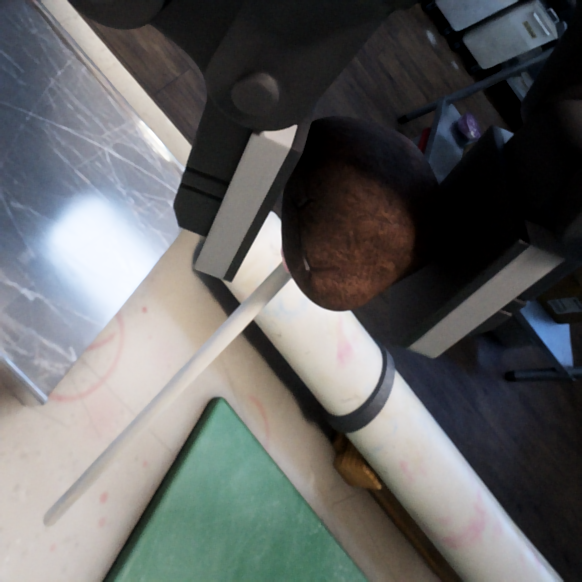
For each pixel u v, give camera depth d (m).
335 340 0.243
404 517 0.281
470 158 0.076
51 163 0.220
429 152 1.810
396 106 2.346
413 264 0.069
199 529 0.200
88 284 0.208
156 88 1.334
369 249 0.066
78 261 0.209
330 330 0.243
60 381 0.197
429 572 0.282
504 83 3.962
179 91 1.389
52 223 0.208
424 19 3.250
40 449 0.182
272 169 0.056
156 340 0.232
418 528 0.285
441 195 0.081
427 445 0.254
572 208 0.052
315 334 0.239
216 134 0.060
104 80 0.256
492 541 0.257
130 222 0.234
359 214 0.064
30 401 0.178
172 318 0.242
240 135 0.059
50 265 0.200
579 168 0.053
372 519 0.271
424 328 0.070
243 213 0.062
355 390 0.242
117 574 0.176
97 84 0.256
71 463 0.187
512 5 3.186
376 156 0.067
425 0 3.286
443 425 1.541
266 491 0.227
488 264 0.060
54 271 0.200
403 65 2.637
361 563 0.255
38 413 0.187
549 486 1.805
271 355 0.273
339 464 0.267
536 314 1.810
